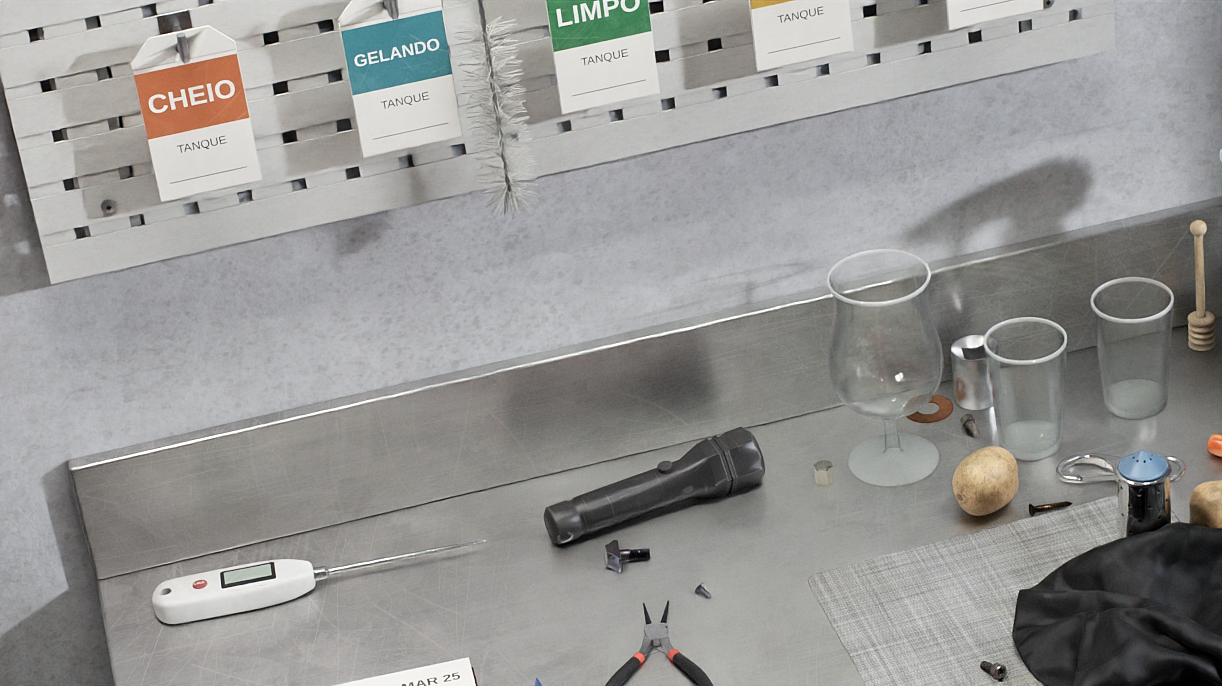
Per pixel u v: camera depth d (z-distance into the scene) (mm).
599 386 2383
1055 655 2149
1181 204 2445
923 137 2361
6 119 2183
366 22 2138
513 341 2365
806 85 2281
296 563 2322
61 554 2365
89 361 2290
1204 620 2156
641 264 2358
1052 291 2437
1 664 2400
